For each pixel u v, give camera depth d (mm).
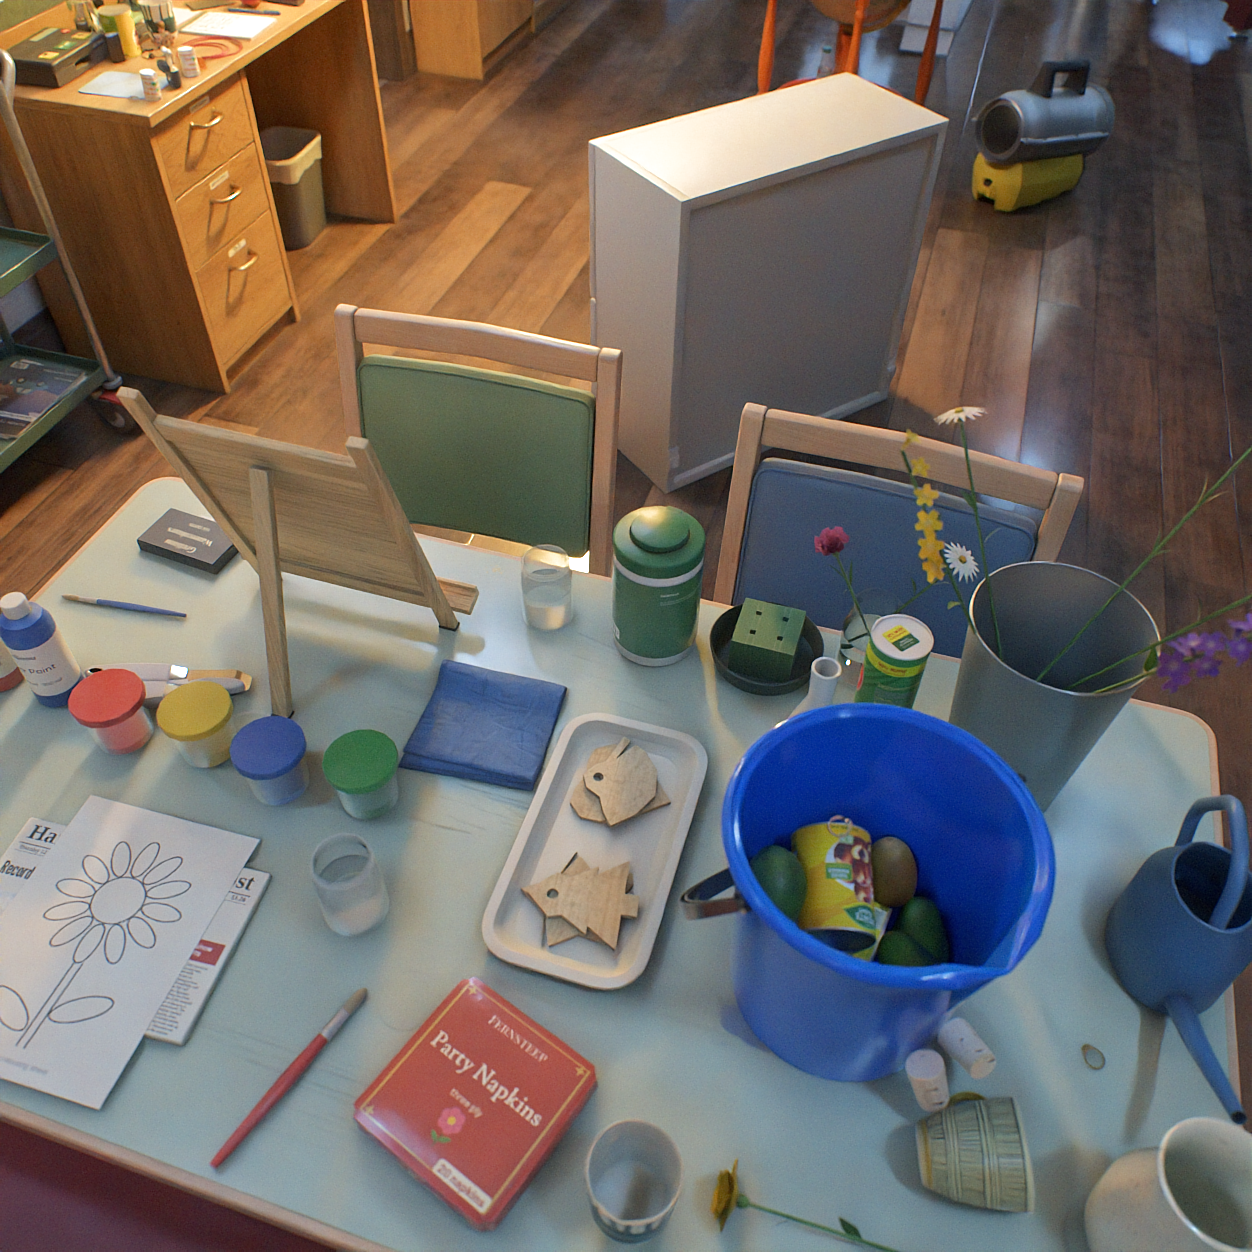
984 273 3546
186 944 1101
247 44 2789
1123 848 1202
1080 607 1152
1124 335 3298
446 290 3436
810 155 2362
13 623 1229
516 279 3488
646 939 1097
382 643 1399
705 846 1198
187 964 1087
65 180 2687
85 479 2778
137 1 2932
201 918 1121
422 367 1640
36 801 1228
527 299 3404
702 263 2369
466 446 1677
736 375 2661
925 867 1084
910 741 999
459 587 1390
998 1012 1072
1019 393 3083
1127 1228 854
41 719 1309
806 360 2778
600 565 1746
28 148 2653
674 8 5270
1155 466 2861
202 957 1093
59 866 1161
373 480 1109
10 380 2770
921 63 3858
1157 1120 1003
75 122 2557
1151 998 1059
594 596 1462
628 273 2487
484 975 1092
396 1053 1037
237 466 1190
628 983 1067
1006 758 1125
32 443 2619
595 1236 932
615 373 1547
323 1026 1055
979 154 3817
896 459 1429
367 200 3705
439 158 4094
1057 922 1139
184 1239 1173
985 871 994
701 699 1341
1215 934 990
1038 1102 1013
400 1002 1072
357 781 1161
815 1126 996
